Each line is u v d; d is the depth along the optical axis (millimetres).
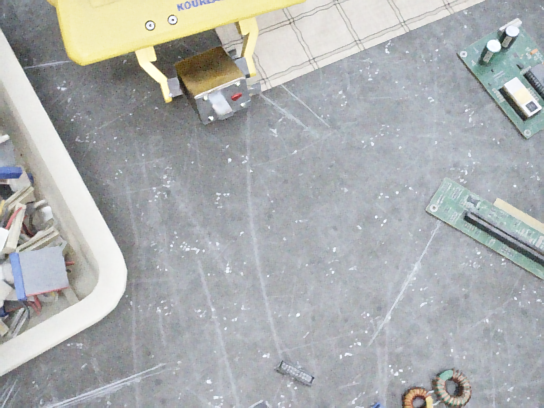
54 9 678
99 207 617
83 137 637
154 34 565
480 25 671
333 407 566
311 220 613
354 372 574
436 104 646
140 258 603
